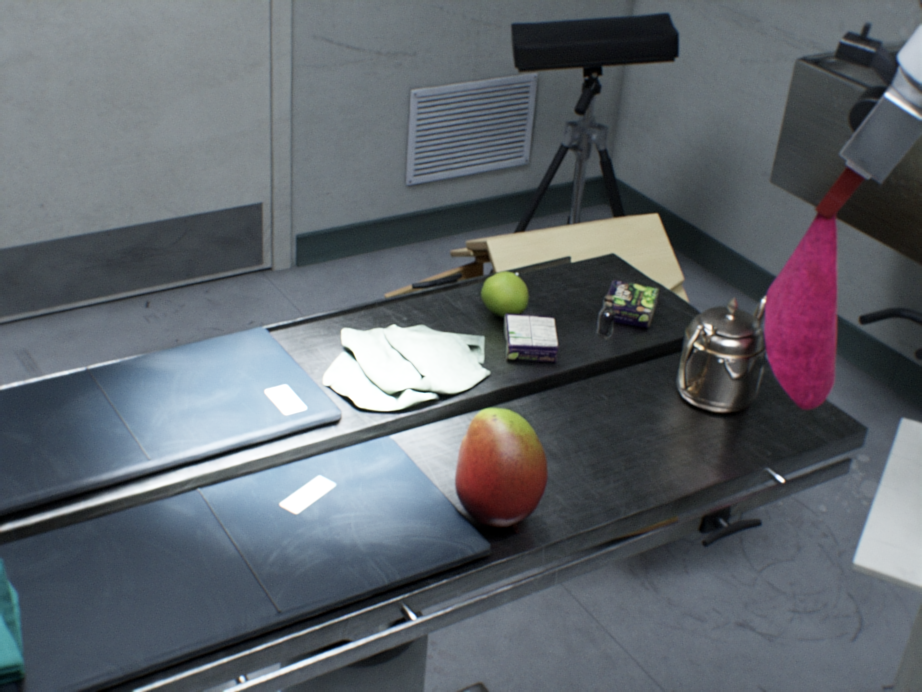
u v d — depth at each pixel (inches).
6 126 123.55
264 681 50.10
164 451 60.38
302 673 51.08
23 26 119.88
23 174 126.76
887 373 135.95
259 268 147.17
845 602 105.65
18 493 56.93
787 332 63.85
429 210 156.22
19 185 127.08
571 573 57.61
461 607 54.52
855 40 56.98
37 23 120.44
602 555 58.23
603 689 95.29
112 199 133.19
